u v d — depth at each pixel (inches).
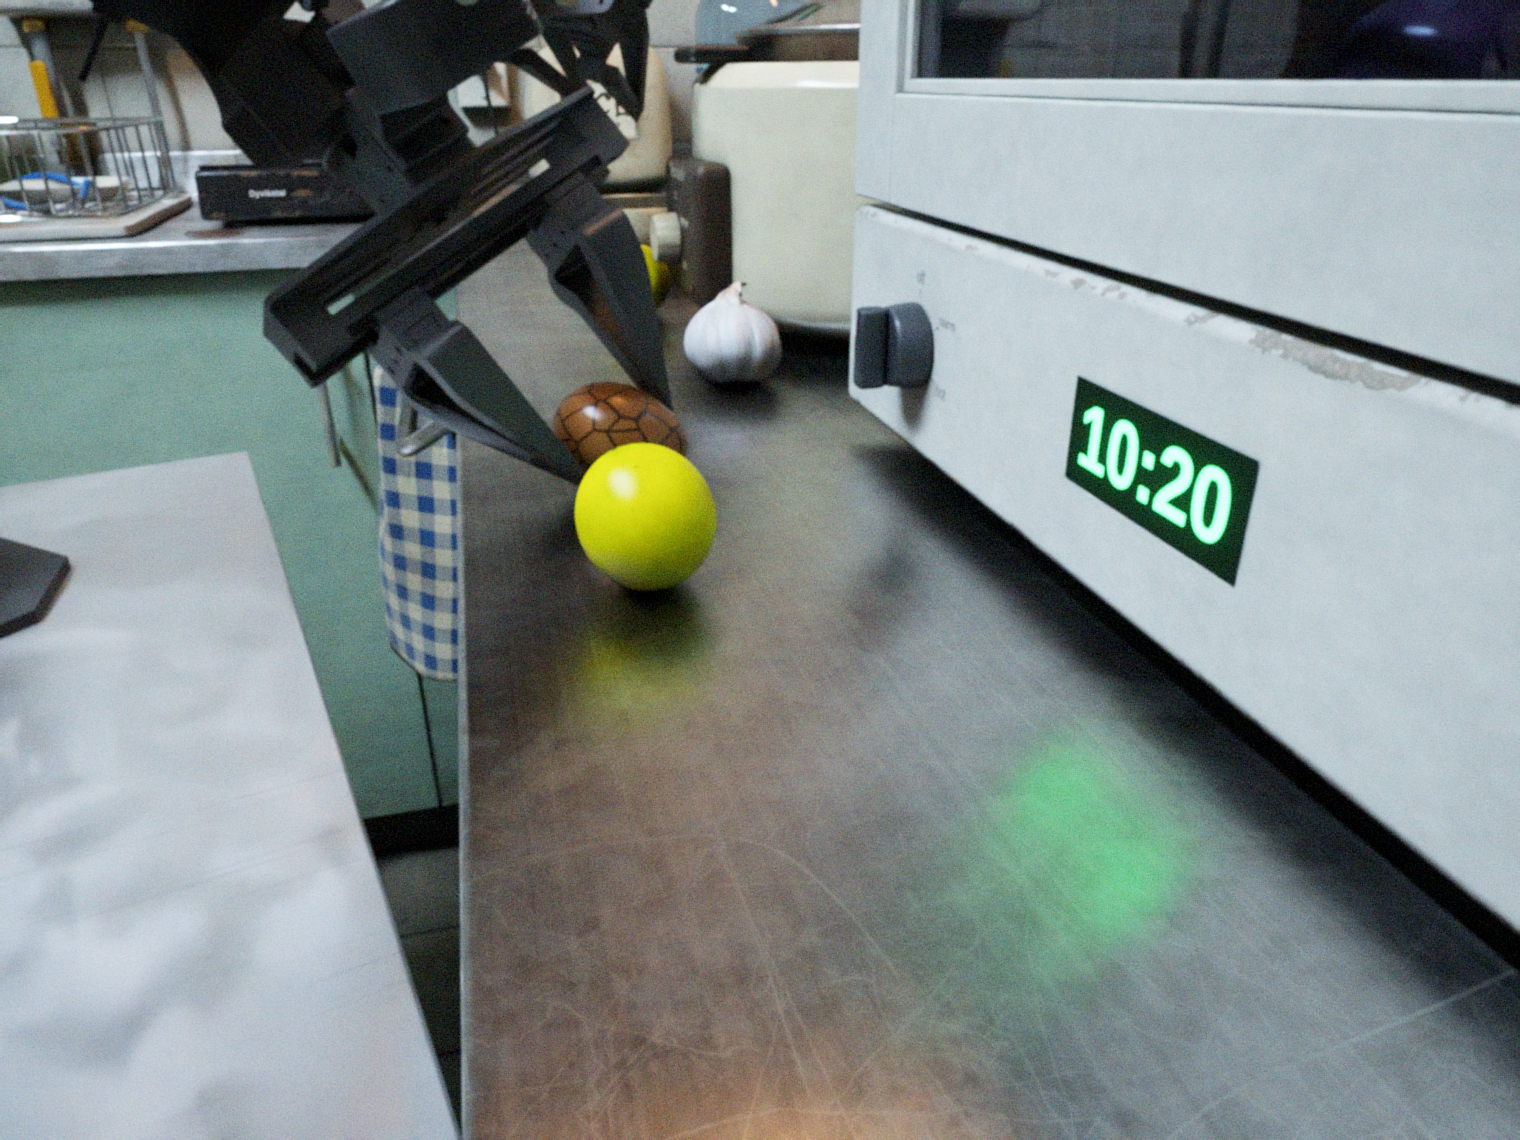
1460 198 6.85
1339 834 8.86
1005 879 8.39
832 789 9.46
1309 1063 6.82
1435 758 7.52
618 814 9.16
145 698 22.17
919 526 14.96
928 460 15.87
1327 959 7.61
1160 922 7.95
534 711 10.65
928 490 16.25
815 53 22.03
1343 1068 6.78
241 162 45.58
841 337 23.33
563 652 11.74
